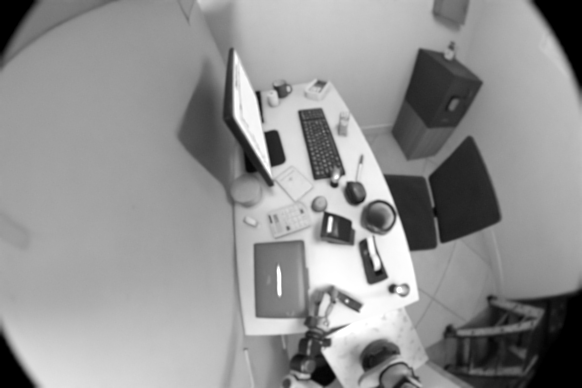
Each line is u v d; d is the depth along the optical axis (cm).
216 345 33.1
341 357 49.0
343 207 63.5
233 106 34.6
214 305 39.8
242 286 57.1
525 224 44.8
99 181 16.8
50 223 7.8
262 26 69.7
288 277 48.8
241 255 62.2
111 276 15.5
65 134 10.2
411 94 108.3
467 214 51.1
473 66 64.5
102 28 10.4
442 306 84.3
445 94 72.4
